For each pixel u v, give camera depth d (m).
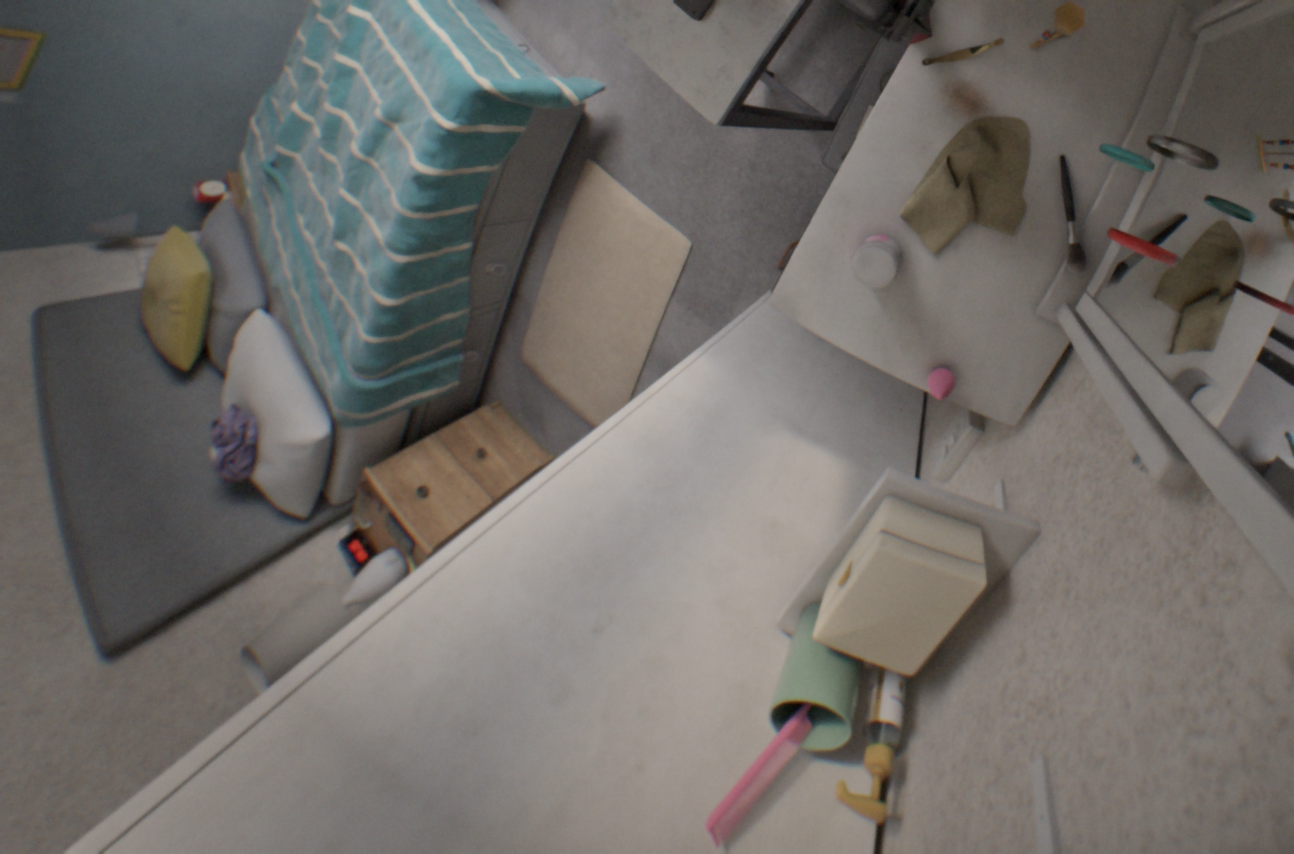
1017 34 0.614
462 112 0.749
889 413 0.818
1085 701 0.122
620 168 1.270
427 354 0.701
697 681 0.166
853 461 0.611
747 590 0.282
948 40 0.612
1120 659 0.134
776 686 0.170
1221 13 0.512
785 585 0.310
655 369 1.092
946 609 0.216
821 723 0.157
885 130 0.581
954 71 0.601
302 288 0.518
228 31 0.620
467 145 0.781
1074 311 0.484
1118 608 0.168
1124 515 0.237
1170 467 0.192
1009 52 0.608
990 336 0.512
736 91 0.592
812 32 1.394
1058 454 0.377
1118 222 0.538
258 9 0.711
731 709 0.154
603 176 1.251
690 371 0.629
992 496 0.415
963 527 0.290
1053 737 0.112
